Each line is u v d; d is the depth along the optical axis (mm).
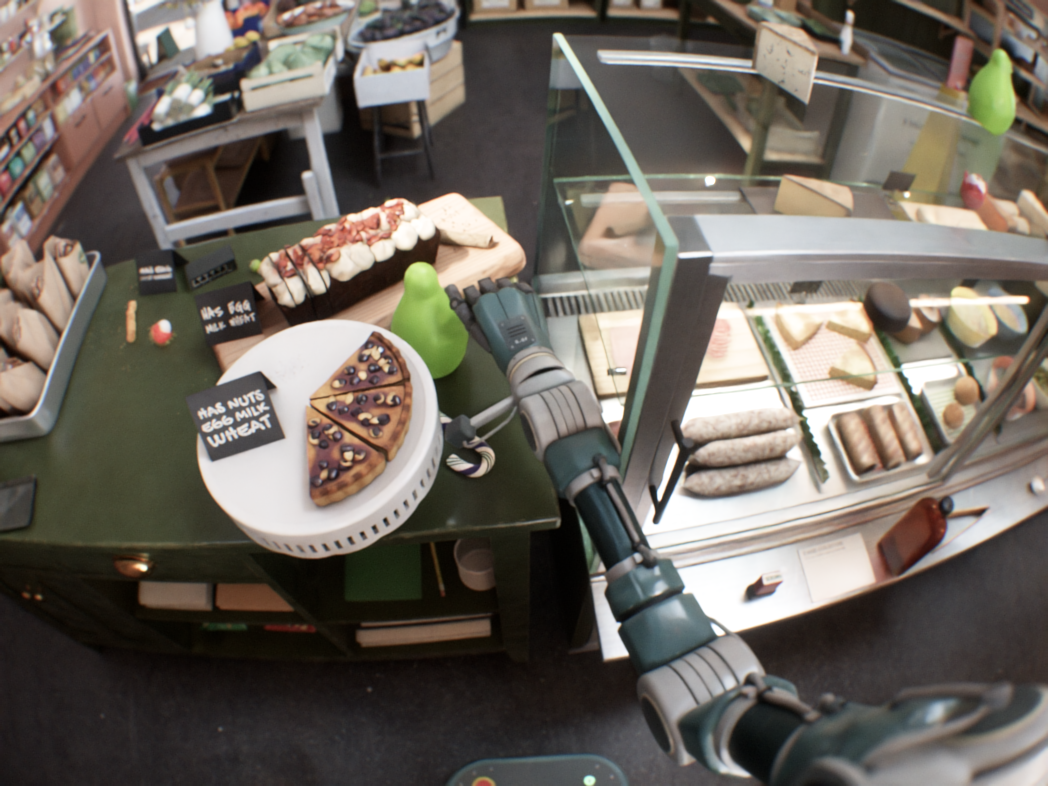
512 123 3070
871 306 748
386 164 2845
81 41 2788
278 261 836
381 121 2742
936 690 178
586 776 1076
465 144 2937
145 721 1273
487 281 750
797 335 1192
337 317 890
